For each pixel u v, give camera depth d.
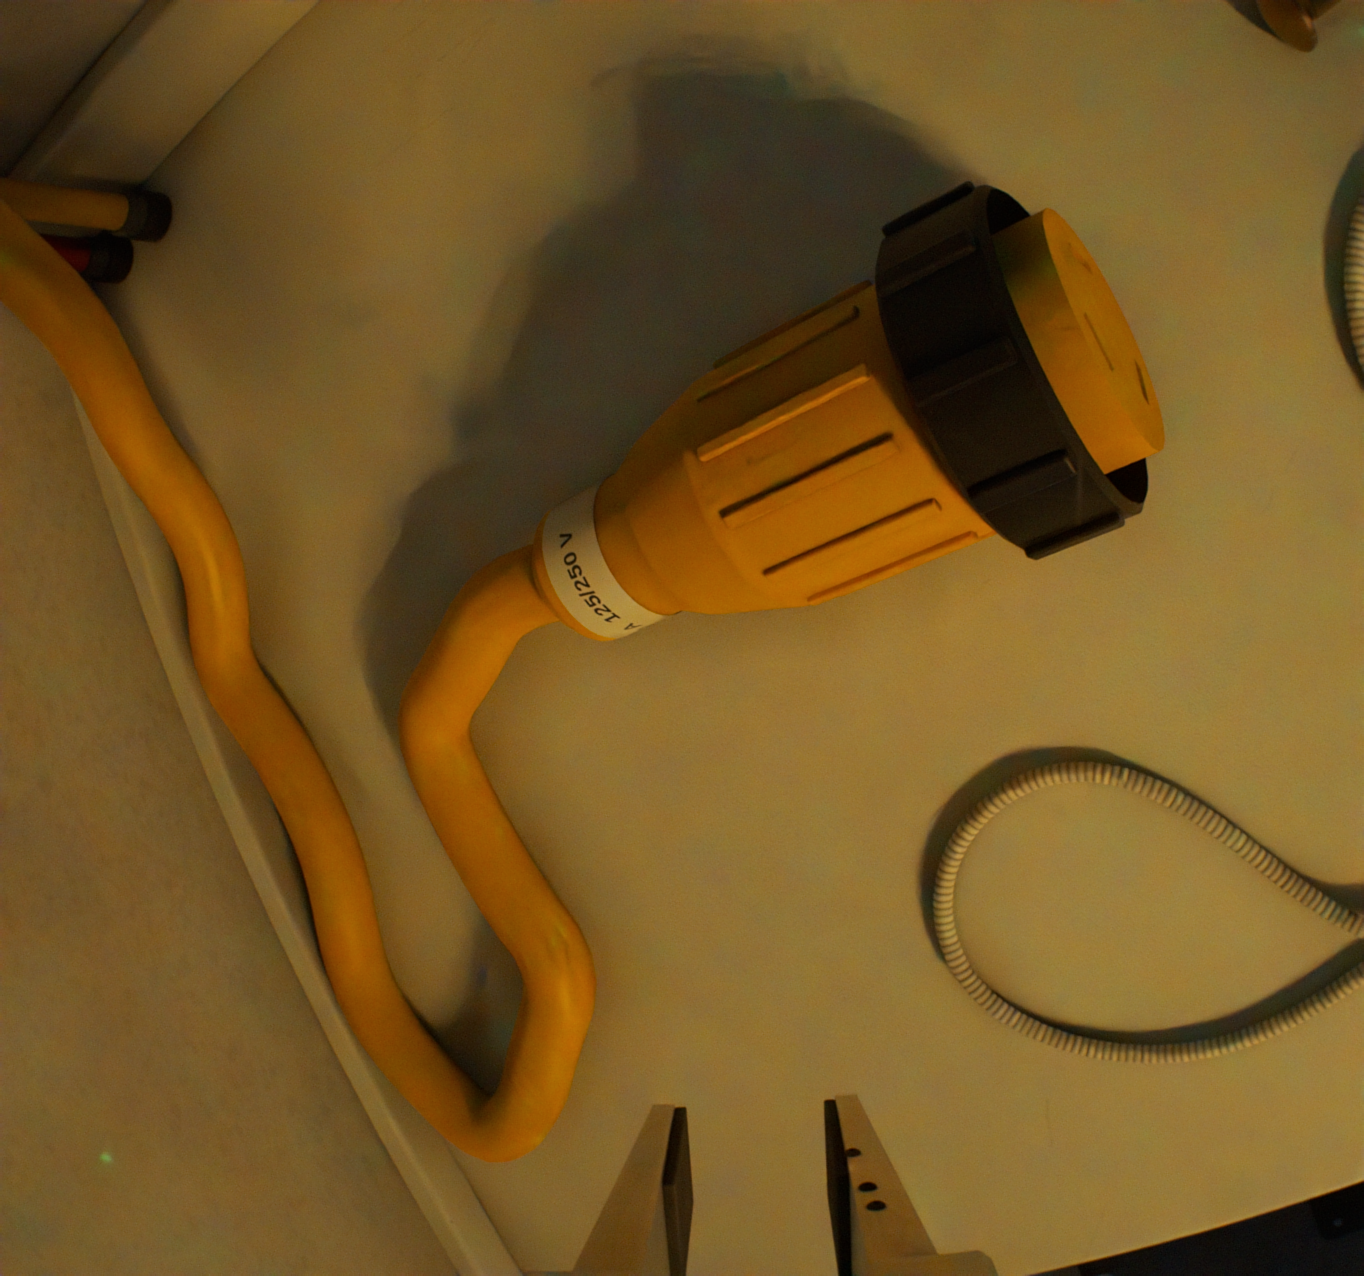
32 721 0.407
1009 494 0.239
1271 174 0.273
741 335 0.342
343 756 0.431
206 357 0.439
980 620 0.324
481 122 0.371
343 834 0.418
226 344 0.433
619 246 0.355
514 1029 0.387
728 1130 0.381
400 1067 0.409
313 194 0.406
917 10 0.306
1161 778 0.307
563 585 0.321
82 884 0.397
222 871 0.459
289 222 0.412
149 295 0.451
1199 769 0.303
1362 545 0.277
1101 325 0.249
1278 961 0.298
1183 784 0.305
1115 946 0.318
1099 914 0.319
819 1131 0.366
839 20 0.316
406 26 0.380
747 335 0.342
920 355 0.236
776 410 0.265
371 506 0.409
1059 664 0.316
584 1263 0.132
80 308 0.336
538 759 0.392
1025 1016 0.328
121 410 0.371
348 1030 0.425
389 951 0.436
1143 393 0.265
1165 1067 0.315
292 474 0.425
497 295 0.376
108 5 0.350
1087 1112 0.327
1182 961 0.310
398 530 0.405
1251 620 0.292
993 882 0.331
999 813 0.328
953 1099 0.345
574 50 0.353
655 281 0.352
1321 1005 0.288
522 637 0.389
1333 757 0.286
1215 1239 1.149
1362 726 0.282
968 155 0.307
